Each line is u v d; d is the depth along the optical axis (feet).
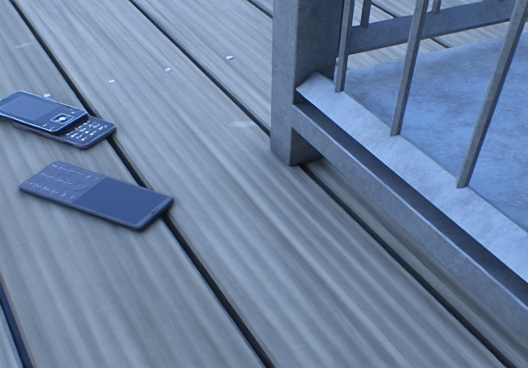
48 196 2.052
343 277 1.827
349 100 1.827
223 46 2.883
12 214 2.021
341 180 2.163
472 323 1.717
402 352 1.634
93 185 2.094
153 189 2.119
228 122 2.419
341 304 1.752
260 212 2.035
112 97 2.548
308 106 2.002
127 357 1.618
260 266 1.857
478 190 1.697
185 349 1.637
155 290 1.787
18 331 1.822
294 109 2.006
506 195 1.682
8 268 1.846
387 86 2.097
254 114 2.475
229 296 1.774
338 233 1.964
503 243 1.430
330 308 1.741
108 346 1.643
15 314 1.725
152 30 2.995
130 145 2.303
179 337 1.666
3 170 2.190
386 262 1.873
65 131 2.326
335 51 1.924
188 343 1.652
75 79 2.652
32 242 1.927
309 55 1.894
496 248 1.435
